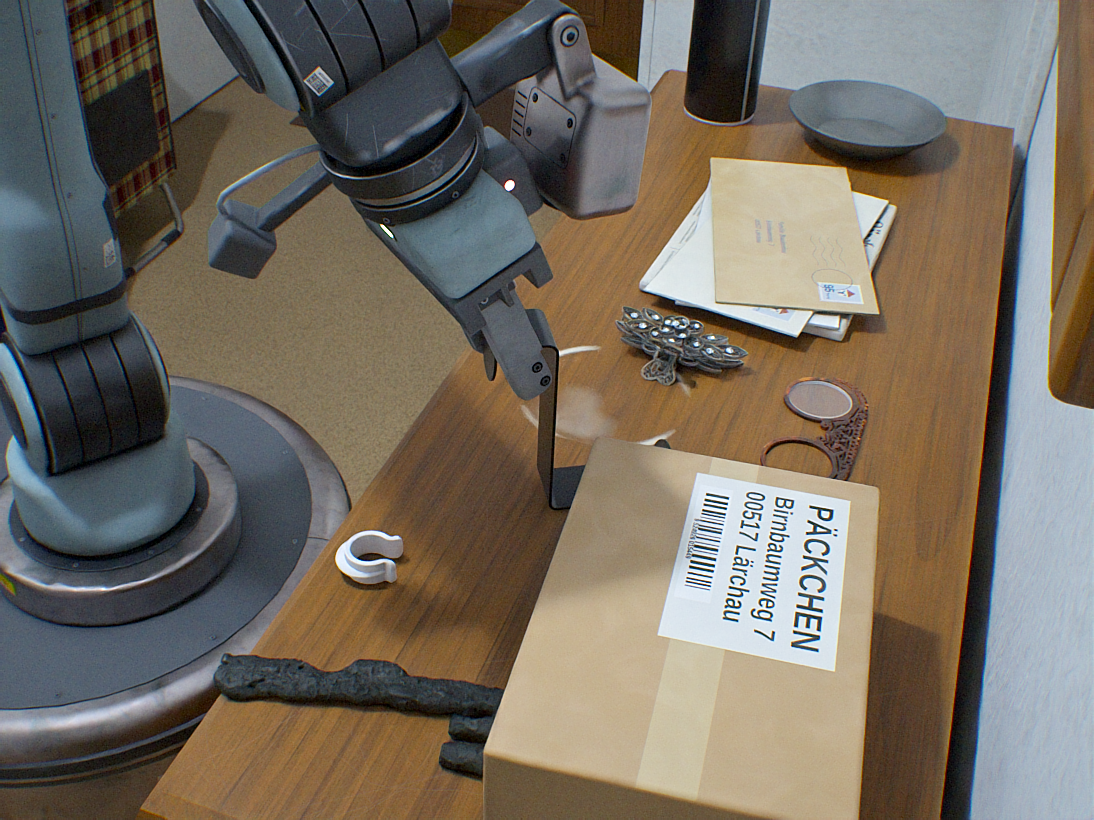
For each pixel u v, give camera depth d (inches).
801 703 19.36
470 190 21.40
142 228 107.44
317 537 52.63
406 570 25.83
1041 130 41.74
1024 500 25.80
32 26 36.82
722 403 30.74
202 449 53.86
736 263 34.90
